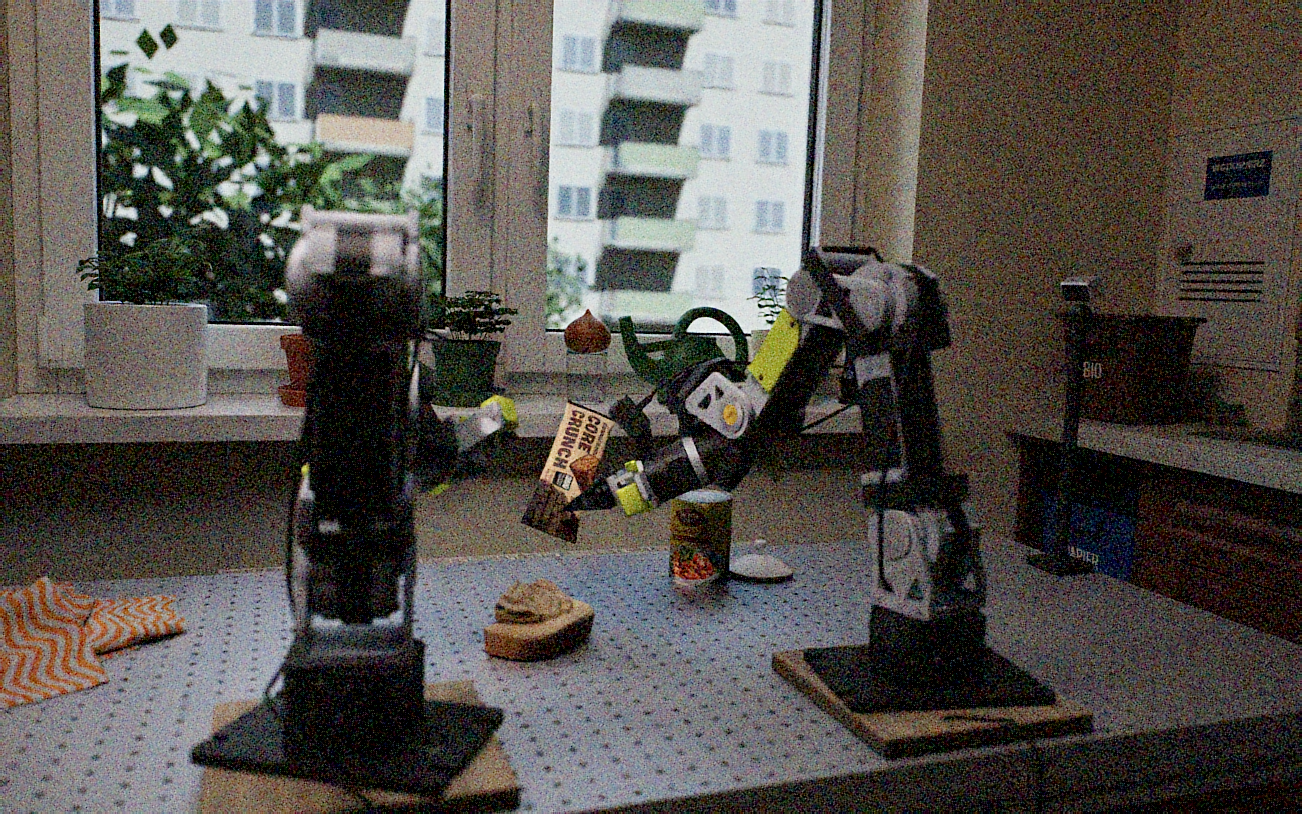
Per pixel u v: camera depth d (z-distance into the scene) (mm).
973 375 1866
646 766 766
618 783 738
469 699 835
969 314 1848
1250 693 961
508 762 731
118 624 966
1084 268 1926
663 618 1111
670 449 1112
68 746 761
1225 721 894
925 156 1780
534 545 1615
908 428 901
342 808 657
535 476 1603
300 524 708
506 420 963
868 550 1445
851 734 836
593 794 721
